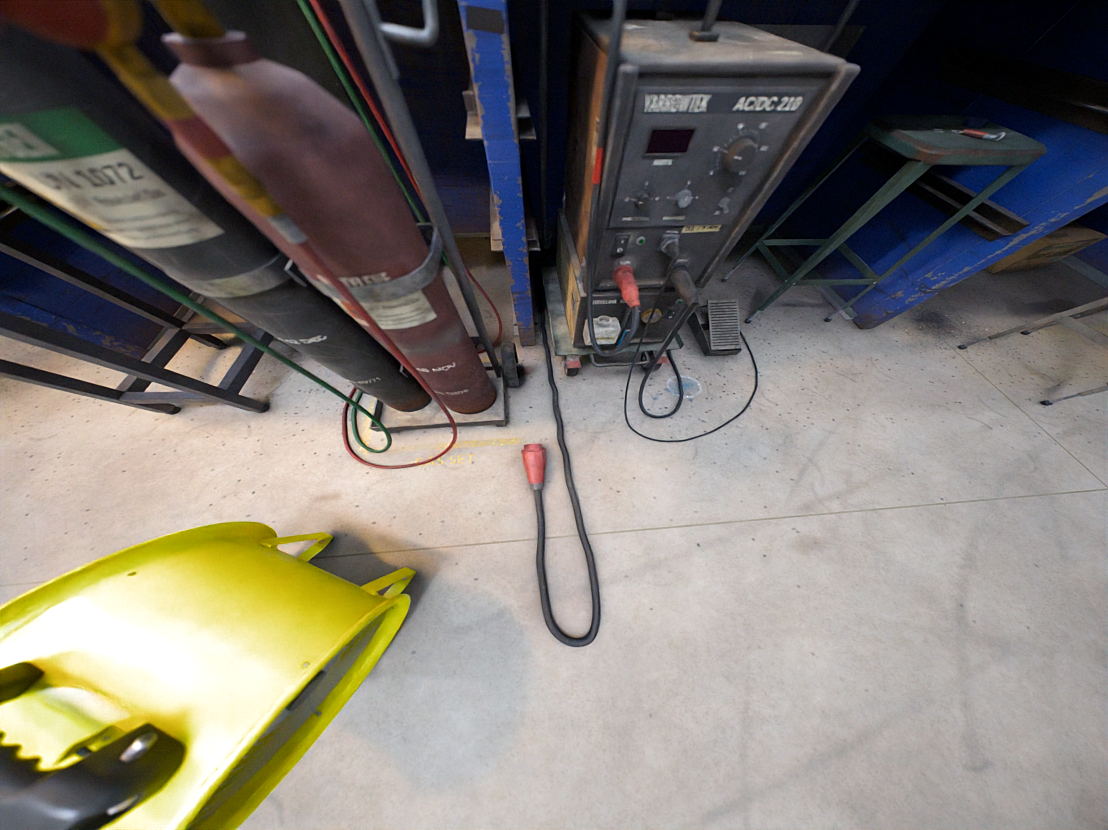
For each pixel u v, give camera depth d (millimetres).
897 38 905
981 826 510
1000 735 569
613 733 562
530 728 564
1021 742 564
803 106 355
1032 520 783
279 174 233
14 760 250
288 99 216
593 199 431
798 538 750
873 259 1086
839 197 1176
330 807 509
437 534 741
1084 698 599
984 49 785
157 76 162
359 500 782
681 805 517
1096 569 723
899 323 1177
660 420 926
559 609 663
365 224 290
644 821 507
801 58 324
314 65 865
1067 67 673
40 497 774
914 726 573
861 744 559
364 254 313
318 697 474
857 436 907
